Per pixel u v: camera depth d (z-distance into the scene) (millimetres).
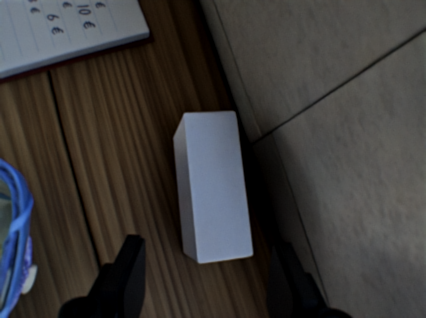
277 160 252
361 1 135
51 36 261
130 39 280
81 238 249
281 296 118
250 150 298
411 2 113
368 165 159
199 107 290
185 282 260
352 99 157
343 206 187
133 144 272
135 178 267
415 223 139
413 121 127
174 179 273
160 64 290
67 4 269
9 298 138
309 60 180
